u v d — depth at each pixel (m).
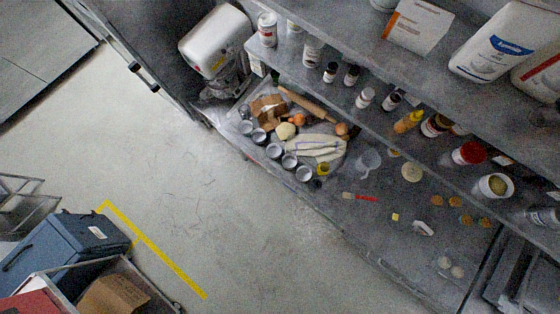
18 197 2.318
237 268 2.122
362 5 0.761
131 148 2.455
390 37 0.705
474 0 0.703
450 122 0.873
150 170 2.387
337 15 0.750
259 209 2.269
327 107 1.583
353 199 1.408
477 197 0.917
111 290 1.731
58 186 2.347
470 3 0.715
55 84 2.682
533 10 0.495
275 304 2.039
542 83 0.610
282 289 2.072
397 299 2.043
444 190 1.402
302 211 2.261
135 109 2.584
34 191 2.334
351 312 2.018
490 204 0.909
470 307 1.243
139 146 2.461
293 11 0.756
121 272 1.983
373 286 2.073
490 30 0.545
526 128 0.635
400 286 2.072
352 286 2.075
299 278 2.096
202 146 2.456
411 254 1.319
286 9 0.759
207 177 2.362
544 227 0.883
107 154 2.438
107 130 2.515
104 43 2.840
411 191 1.419
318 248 2.166
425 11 0.626
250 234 2.205
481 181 0.920
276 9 0.785
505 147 0.634
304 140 1.489
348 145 1.482
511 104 0.656
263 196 2.304
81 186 2.345
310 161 1.454
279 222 2.234
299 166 1.446
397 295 2.052
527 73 0.625
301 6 0.761
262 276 2.102
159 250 2.170
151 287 1.929
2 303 1.126
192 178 2.360
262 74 1.295
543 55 0.586
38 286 1.331
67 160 2.423
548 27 0.495
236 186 2.334
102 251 1.817
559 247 0.863
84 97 2.631
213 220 2.243
